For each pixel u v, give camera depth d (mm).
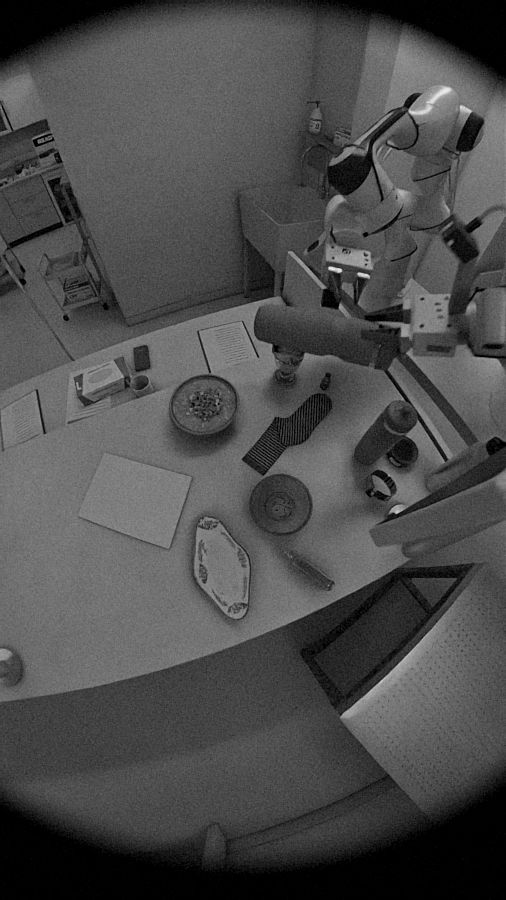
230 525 684
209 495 718
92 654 547
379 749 595
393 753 584
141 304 2307
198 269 2225
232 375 877
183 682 1302
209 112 1230
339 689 1260
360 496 705
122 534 676
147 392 1079
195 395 772
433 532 226
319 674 995
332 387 852
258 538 669
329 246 487
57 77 811
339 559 640
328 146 1383
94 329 2459
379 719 641
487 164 954
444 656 708
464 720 601
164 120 1199
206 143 1393
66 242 3318
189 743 1143
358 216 490
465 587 802
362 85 796
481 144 918
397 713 643
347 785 995
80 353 2334
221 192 1719
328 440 776
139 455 768
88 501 707
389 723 631
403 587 1489
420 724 617
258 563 643
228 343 1258
